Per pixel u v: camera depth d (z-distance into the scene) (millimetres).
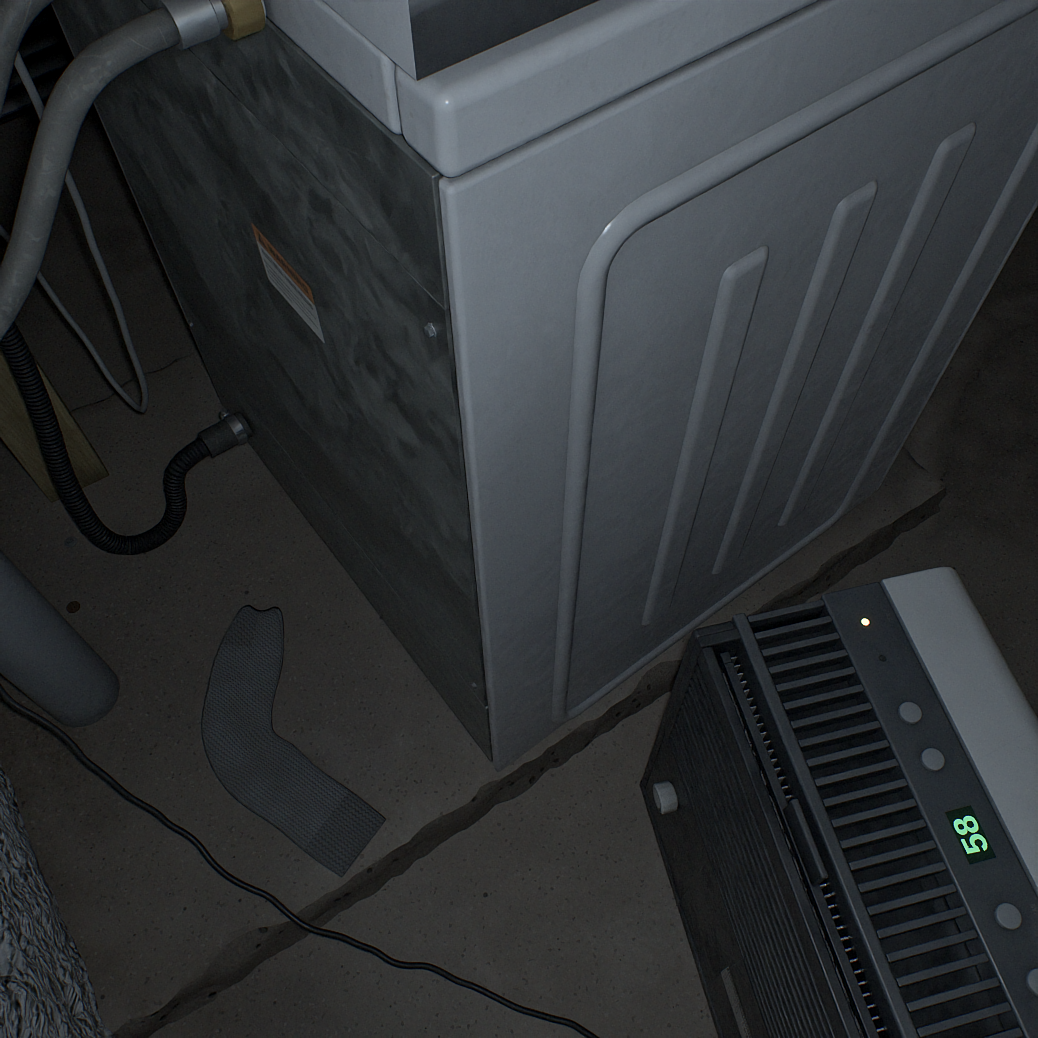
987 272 991
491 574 743
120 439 1455
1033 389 1598
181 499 1292
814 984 708
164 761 1193
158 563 1342
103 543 1265
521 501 688
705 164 536
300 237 649
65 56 1849
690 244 588
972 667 798
